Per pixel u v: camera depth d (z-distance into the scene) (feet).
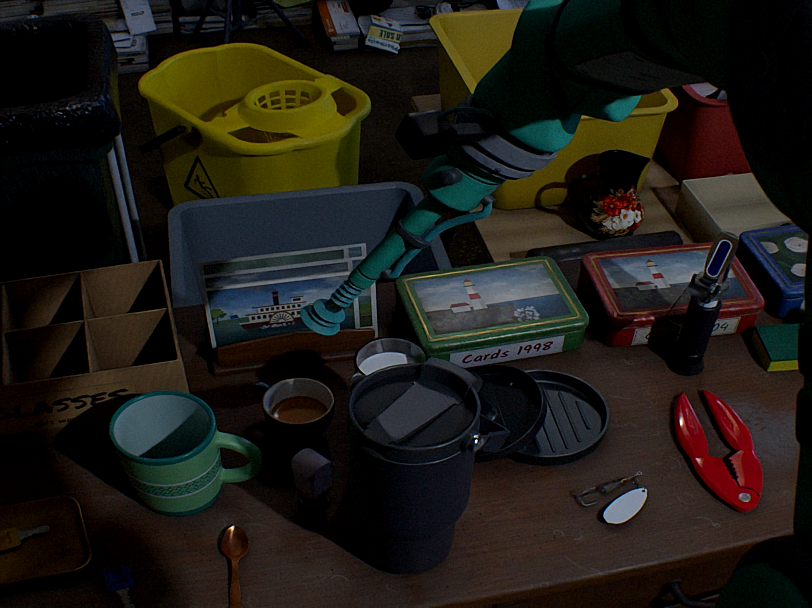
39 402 3.092
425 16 10.524
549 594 2.950
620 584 3.009
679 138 5.540
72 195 5.416
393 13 10.684
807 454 0.903
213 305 3.392
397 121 9.414
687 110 5.354
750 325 3.638
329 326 2.549
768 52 0.802
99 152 5.141
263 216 6.089
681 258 3.765
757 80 0.831
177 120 7.180
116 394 3.148
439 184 2.230
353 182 7.480
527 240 5.261
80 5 10.331
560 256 4.906
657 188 5.639
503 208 5.443
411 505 2.490
